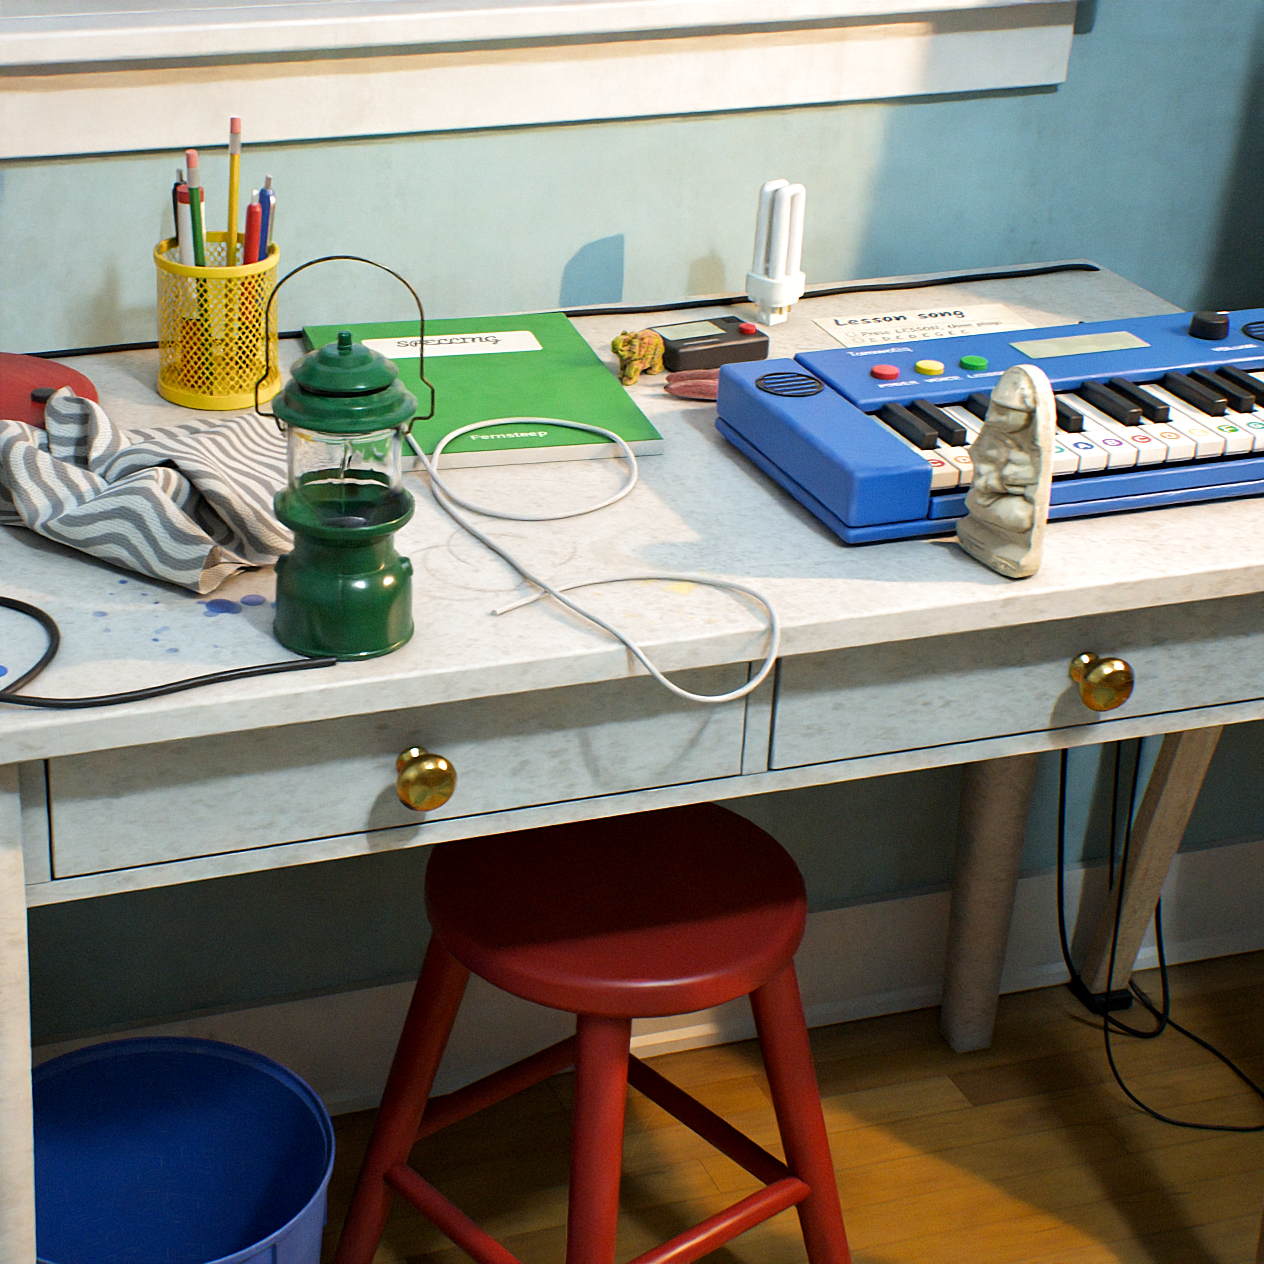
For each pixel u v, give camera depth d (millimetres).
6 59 1595
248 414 1553
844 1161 2014
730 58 1789
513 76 1743
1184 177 1968
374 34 1664
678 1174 1995
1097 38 1892
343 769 1329
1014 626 1430
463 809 1364
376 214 1769
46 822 1289
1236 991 2246
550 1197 1967
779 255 1749
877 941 2173
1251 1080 2127
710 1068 2123
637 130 1805
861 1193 1979
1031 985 2240
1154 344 1595
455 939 1600
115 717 1230
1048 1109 2083
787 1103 1699
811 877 2147
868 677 1413
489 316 1755
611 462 1538
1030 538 1373
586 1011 1555
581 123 1789
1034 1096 2098
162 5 1674
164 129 1681
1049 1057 2149
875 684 1417
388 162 1756
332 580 1273
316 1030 2025
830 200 1878
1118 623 1453
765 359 1713
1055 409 1499
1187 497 1478
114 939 1952
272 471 1498
